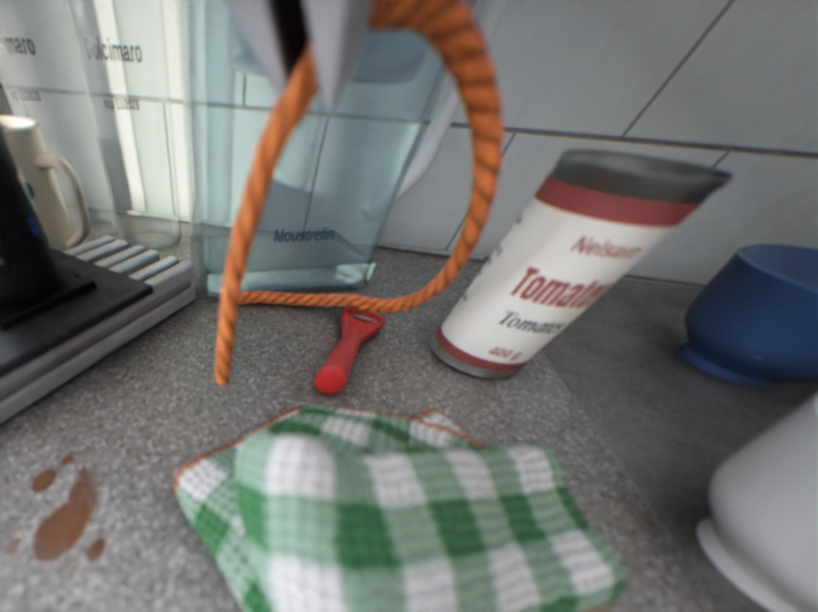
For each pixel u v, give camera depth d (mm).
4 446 166
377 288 302
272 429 126
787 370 201
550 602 101
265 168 103
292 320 258
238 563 111
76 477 156
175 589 125
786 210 276
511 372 217
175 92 306
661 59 231
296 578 81
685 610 128
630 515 155
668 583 135
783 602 126
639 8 218
